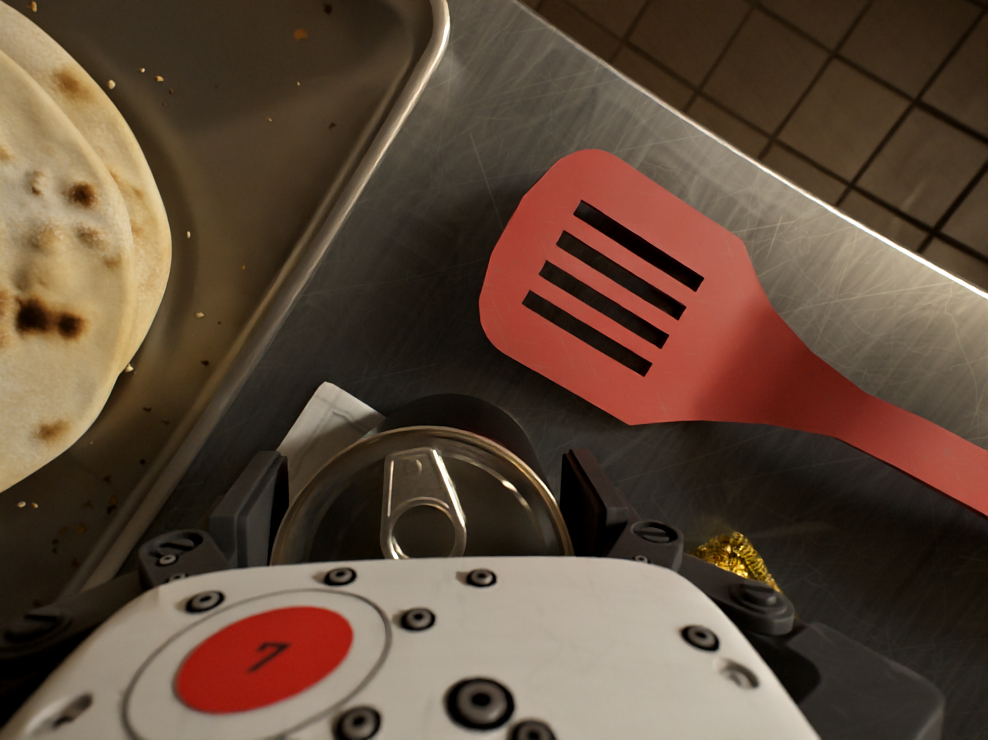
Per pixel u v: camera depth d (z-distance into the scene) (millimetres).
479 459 159
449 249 261
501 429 192
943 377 263
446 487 158
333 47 256
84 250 234
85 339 237
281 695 77
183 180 258
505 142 259
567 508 174
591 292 262
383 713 74
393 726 72
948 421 264
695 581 131
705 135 259
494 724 72
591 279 245
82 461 262
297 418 263
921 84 1146
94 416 241
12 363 236
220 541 136
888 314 262
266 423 264
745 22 1142
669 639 92
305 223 259
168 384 261
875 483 265
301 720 73
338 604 96
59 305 235
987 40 1145
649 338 262
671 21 1141
